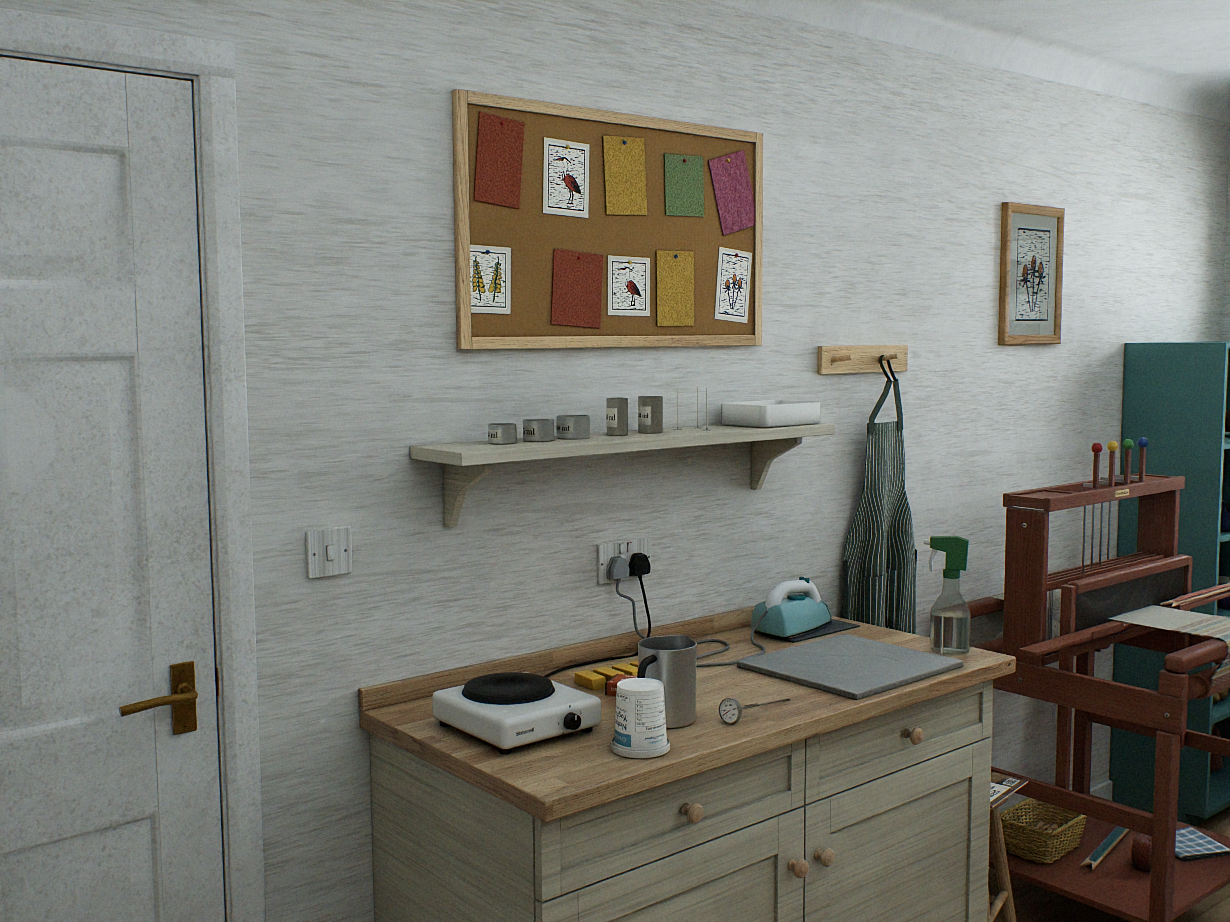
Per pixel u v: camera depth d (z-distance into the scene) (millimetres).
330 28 2105
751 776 2141
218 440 2020
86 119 1865
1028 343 3519
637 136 2544
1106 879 3128
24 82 1806
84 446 1901
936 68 3187
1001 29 3256
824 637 2742
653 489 2661
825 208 2951
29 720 1884
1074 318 3707
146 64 1903
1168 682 2799
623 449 2359
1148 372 3850
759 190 2777
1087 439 3807
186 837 2049
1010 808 3349
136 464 1957
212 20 1974
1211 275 4258
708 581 2790
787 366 2906
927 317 3240
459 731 2105
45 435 1863
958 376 3349
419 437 2277
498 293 2349
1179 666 2778
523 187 2371
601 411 2552
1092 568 3260
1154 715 2830
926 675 2409
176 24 1938
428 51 2230
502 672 2414
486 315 2338
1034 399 3599
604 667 2425
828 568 3057
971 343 3376
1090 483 3162
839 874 2320
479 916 1992
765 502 2892
